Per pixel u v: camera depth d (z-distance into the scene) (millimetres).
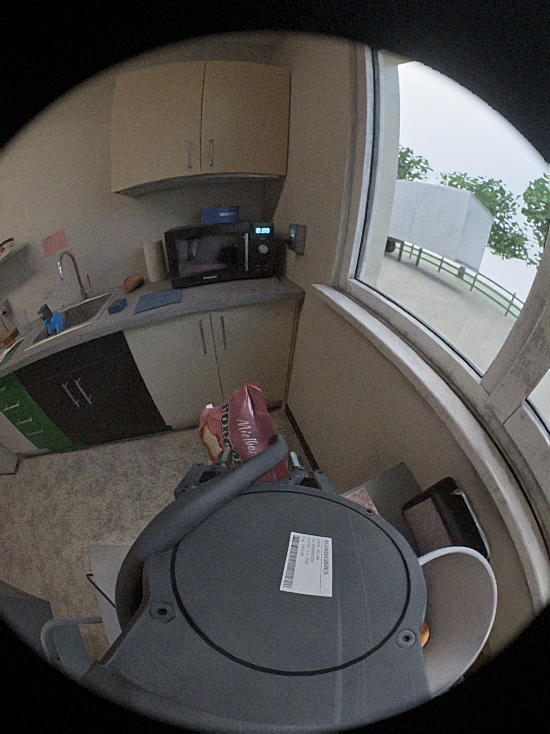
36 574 391
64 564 562
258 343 1055
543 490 114
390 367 530
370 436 669
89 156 385
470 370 322
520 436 188
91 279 941
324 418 987
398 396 519
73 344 650
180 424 1383
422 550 297
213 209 750
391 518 397
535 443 153
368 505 425
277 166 637
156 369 953
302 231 727
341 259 636
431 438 417
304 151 500
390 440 572
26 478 866
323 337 847
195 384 1104
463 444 275
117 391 947
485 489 253
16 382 607
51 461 1048
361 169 369
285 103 360
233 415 244
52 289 827
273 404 1553
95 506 920
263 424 231
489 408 273
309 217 673
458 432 287
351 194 458
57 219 557
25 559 417
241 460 247
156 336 839
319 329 862
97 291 1013
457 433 289
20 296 696
